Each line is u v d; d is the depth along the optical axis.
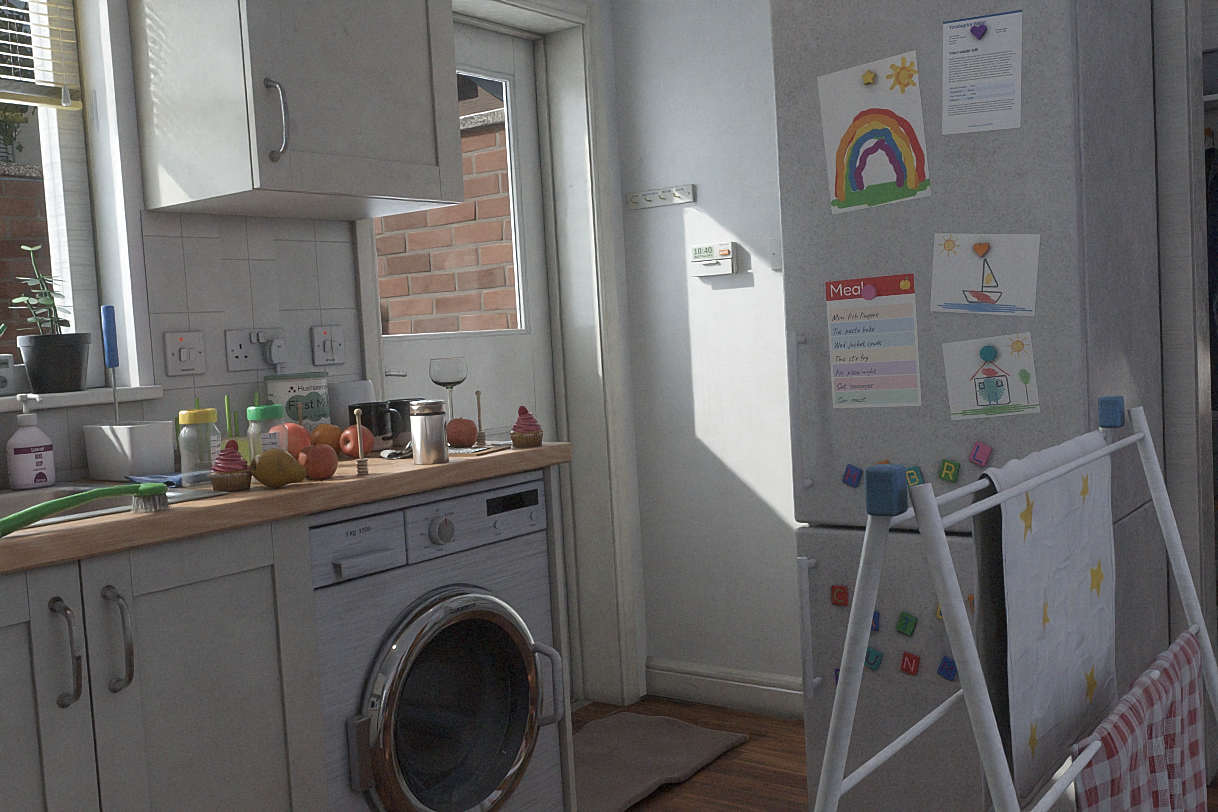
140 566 1.640
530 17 3.267
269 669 1.820
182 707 1.699
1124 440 1.203
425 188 2.388
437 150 2.419
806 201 2.429
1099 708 1.213
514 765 2.224
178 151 2.198
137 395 2.230
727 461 3.394
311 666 1.874
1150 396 2.567
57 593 1.544
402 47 2.352
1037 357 2.177
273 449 1.851
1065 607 1.125
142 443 2.048
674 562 3.535
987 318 2.226
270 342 2.489
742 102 3.265
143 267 2.280
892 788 2.427
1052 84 2.120
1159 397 2.636
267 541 1.810
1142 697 1.035
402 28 2.352
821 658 2.499
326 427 2.293
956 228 2.247
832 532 2.460
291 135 2.132
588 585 3.550
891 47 2.293
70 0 2.282
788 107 2.435
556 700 2.257
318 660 1.908
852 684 0.832
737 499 3.384
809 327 2.449
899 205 2.310
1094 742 0.930
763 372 3.298
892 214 2.321
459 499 2.167
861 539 2.420
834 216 2.395
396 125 2.337
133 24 2.249
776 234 3.237
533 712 2.265
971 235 2.230
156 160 2.242
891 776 2.426
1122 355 2.376
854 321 2.387
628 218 3.527
